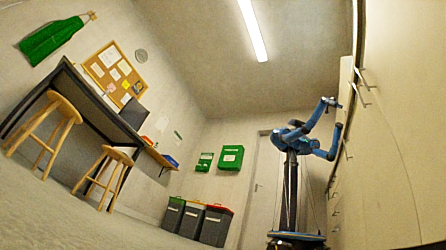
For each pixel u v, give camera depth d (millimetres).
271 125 3064
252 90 3022
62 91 1208
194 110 3540
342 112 1887
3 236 76
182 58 2831
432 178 198
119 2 1893
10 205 149
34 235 135
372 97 531
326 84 2492
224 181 2647
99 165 1586
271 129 2999
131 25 2131
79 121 854
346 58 1561
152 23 2390
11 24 726
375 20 380
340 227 977
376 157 516
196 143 3504
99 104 1145
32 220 171
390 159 404
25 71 935
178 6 2106
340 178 1142
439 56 162
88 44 1554
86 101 1209
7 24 689
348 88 1527
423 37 194
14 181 265
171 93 2927
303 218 1917
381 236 381
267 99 3094
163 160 2358
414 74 256
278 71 2582
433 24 154
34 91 687
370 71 514
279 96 2965
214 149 3214
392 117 390
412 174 276
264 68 2610
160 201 2424
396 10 258
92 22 1566
